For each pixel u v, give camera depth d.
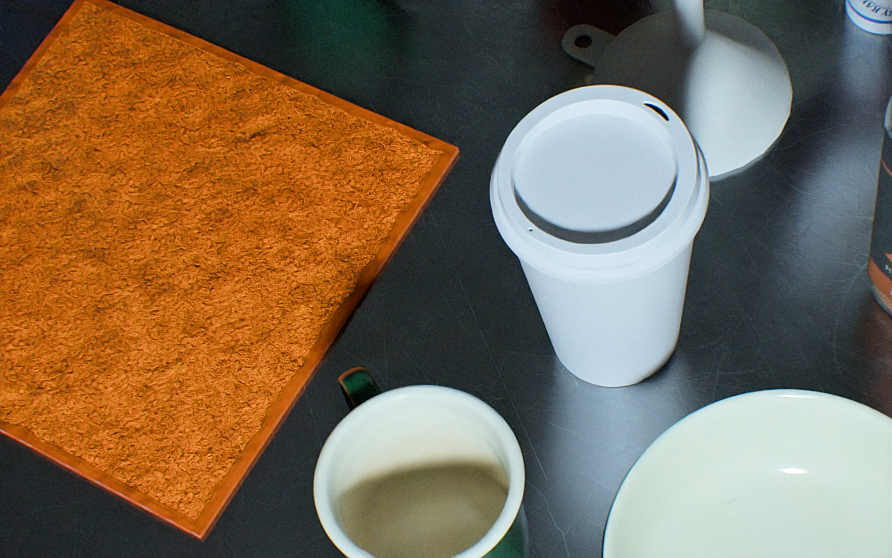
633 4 1.066
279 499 0.948
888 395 0.934
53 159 1.059
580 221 0.838
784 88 1.015
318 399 0.972
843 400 0.871
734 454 0.900
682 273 0.879
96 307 1.010
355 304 0.994
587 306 0.867
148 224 1.031
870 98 1.018
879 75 1.024
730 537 0.898
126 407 0.979
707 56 0.986
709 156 1.000
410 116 1.048
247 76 1.070
